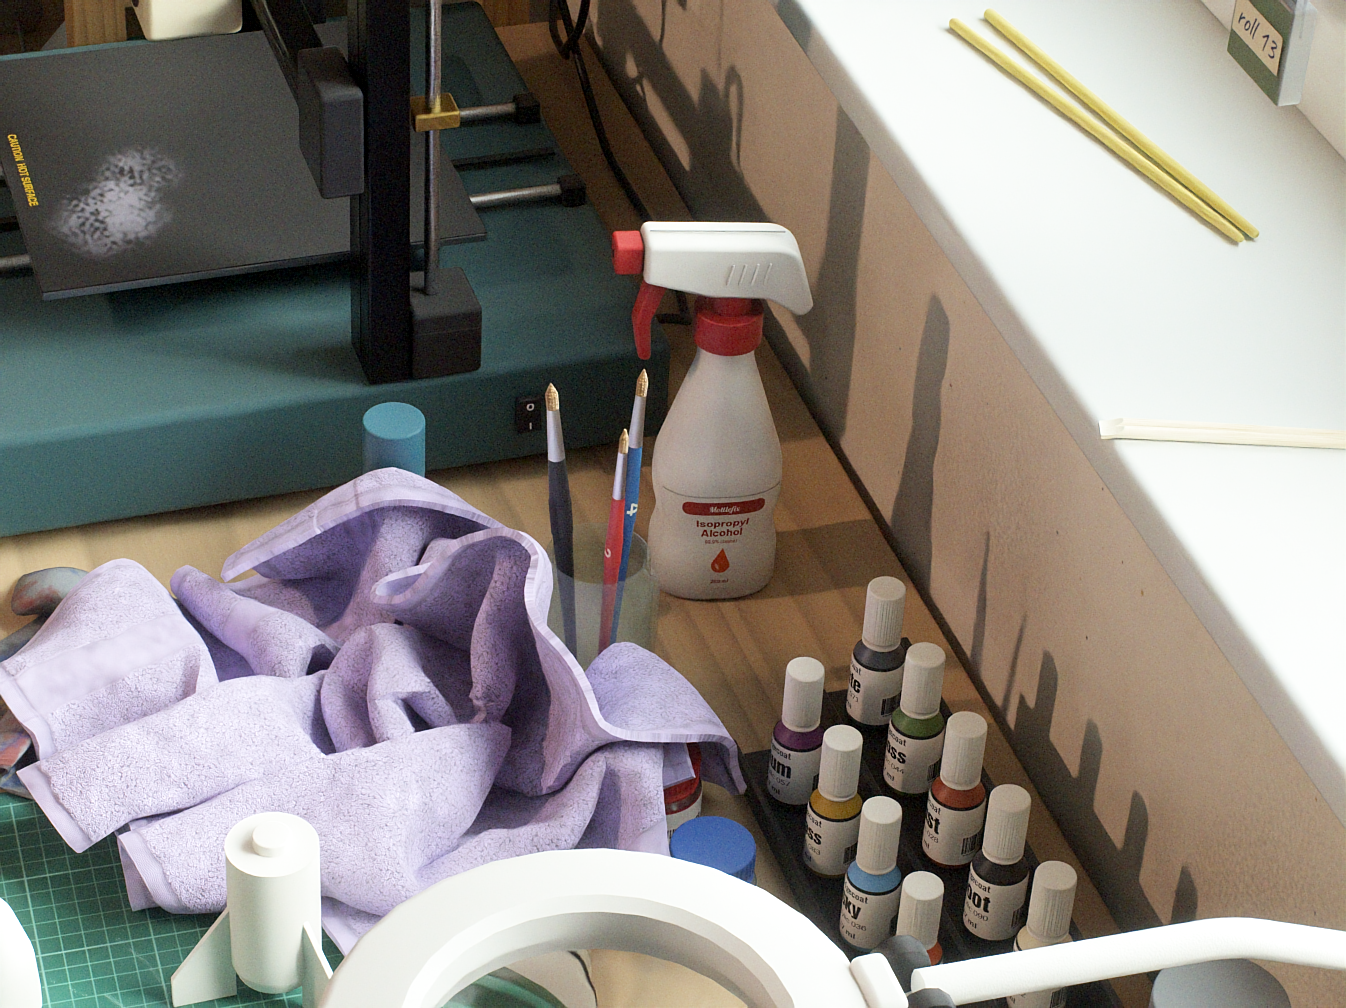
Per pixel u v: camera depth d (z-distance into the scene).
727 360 1.609
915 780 1.519
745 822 1.559
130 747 1.480
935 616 1.712
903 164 1.548
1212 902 1.437
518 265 1.789
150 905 1.479
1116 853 1.531
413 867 1.483
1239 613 1.288
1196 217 1.515
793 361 1.867
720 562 1.671
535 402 1.727
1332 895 1.326
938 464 1.674
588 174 2.007
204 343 1.716
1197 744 1.427
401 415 1.625
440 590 1.554
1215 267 1.482
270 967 1.423
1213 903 1.436
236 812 1.476
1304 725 1.242
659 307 1.897
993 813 1.416
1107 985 1.403
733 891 0.959
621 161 2.020
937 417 1.665
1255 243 1.500
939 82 1.600
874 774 1.540
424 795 1.484
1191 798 1.442
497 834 1.481
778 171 1.841
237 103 1.838
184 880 1.470
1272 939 0.970
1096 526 1.495
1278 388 1.410
